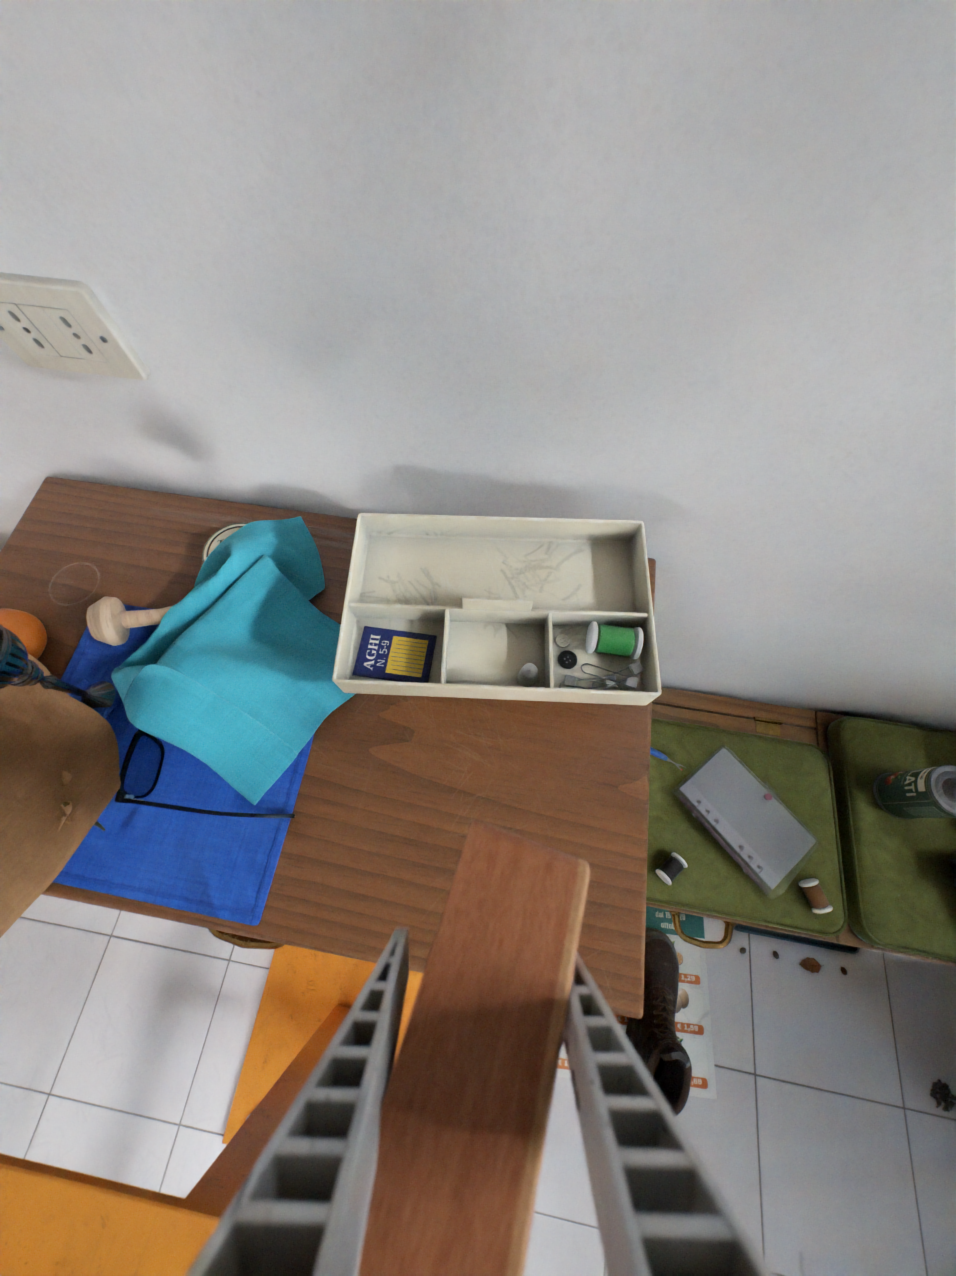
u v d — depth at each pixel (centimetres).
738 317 30.5
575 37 21.2
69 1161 101.0
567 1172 98.8
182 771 46.1
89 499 58.3
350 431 45.5
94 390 46.4
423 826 44.0
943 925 74.0
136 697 44.4
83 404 48.5
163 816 44.6
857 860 78.0
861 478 40.5
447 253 29.9
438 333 34.9
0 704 48.2
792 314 29.9
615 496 47.6
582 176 25.5
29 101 26.7
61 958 114.3
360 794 45.1
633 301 30.7
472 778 45.5
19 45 24.7
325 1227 8.2
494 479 48.3
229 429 48.1
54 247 34.0
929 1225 95.2
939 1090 102.6
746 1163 98.8
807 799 81.0
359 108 24.5
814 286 28.3
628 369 35.0
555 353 34.8
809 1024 107.0
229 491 58.3
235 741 46.3
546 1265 94.0
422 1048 12.1
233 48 23.4
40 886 42.5
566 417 39.8
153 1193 37.4
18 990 112.2
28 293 36.8
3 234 33.8
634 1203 9.2
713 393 35.6
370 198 28.0
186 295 35.6
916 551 47.6
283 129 25.8
